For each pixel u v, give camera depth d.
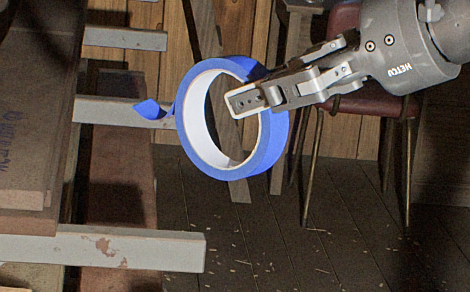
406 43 0.822
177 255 1.682
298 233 4.317
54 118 1.884
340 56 0.843
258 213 4.469
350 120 5.249
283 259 4.049
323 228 4.400
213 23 4.337
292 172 4.807
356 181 5.013
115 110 2.361
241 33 5.032
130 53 5.001
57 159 1.785
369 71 0.842
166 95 5.093
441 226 4.587
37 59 2.258
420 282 4.004
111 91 3.643
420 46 0.819
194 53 5.038
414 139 4.735
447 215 4.723
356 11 4.063
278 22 4.933
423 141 4.717
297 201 4.664
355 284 3.915
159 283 2.281
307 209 4.373
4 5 2.968
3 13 2.975
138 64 5.024
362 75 0.846
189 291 3.695
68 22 2.634
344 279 3.945
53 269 2.208
